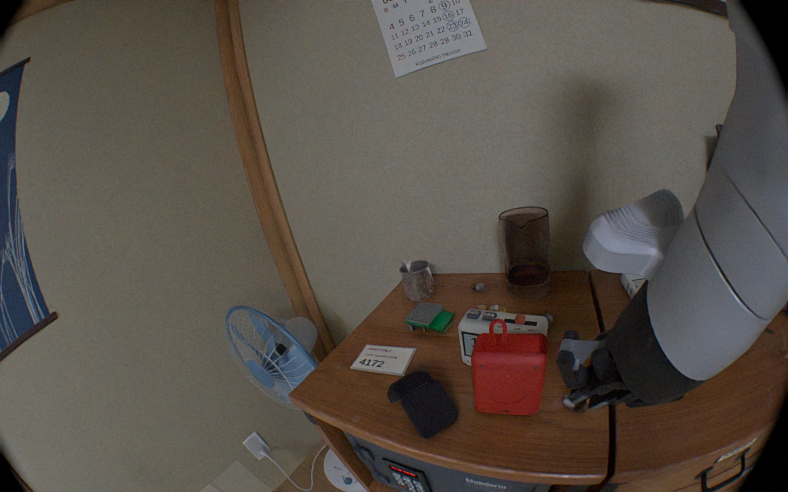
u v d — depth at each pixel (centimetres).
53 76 19.3
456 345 38.2
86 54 27.1
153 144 54.1
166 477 41.4
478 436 22.6
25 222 20.7
